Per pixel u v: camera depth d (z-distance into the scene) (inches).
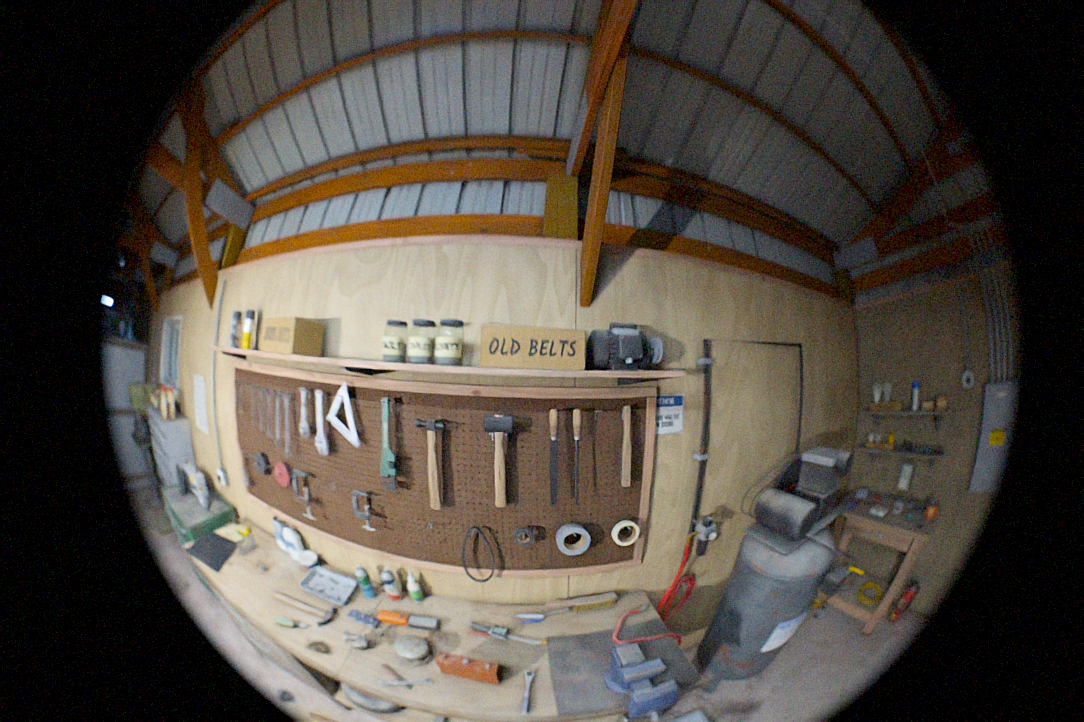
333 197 41.74
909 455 22.30
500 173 46.23
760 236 56.66
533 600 31.98
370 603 21.82
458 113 36.53
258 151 23.30
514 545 32.27
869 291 48.71
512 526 32.67
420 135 39.14
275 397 28.40
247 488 23.32
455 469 32.65
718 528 37.90
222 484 21.10
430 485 29.71
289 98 17.59
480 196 46.65
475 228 44.26
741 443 40.27
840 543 36.90
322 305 32.80
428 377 34.55
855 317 51.93
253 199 31.92
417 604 25.91
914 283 28.93
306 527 25.83
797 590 16.97
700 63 25.59
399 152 38.88
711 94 31.10
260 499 23.98
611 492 35.22
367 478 30.22
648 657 17.79
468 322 36.21
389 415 30.64
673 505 37.26
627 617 27.50
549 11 19.34
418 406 32.93
